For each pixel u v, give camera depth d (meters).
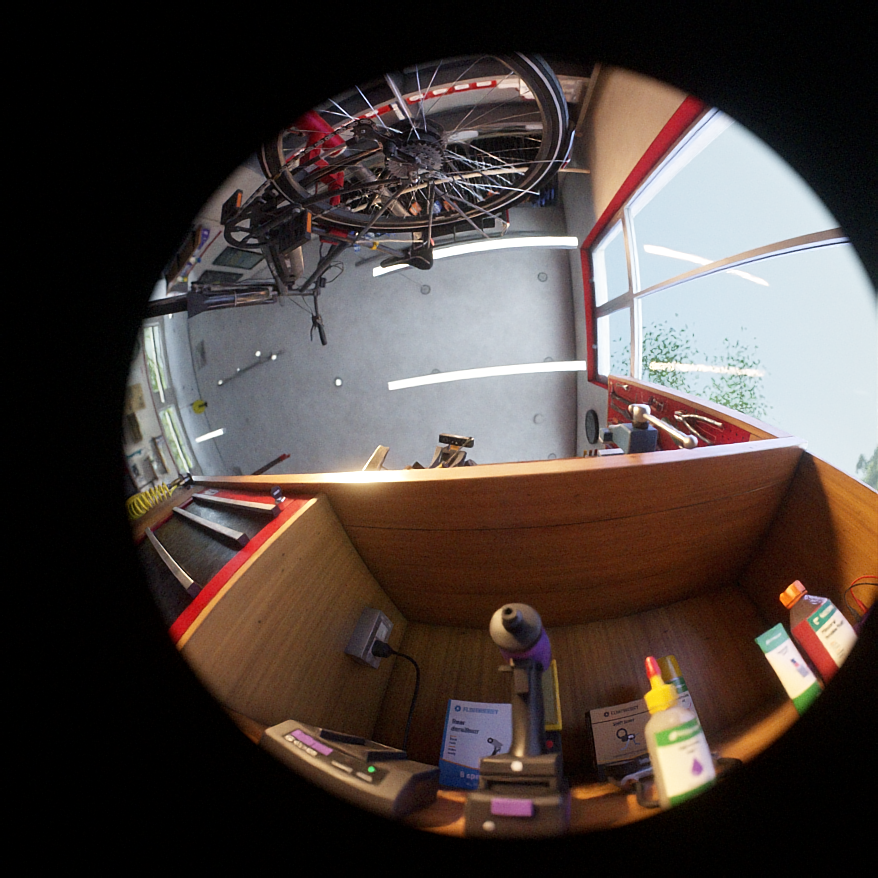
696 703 0.228
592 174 1.066
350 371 2.620
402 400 2.854
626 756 0.140
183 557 0.132
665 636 0.408
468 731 0.196
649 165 0.584
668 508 0.342
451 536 0.366
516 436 3.176
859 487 0.144
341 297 2.210
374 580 0.432
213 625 0.082
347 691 0.230
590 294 2.063
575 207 1.639
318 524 0.309
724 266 0.534
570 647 0.443
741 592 0.432
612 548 0.377
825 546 0.207
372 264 2.103
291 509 0.289
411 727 0.255
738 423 0.459
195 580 0.112
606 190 0.997
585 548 0.375
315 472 3.152
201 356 1.934
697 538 0.378
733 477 0.319
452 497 0.333
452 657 0.433
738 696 0.193
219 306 0.308
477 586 0.425
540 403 3.019
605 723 0.202
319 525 0.311
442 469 0.351
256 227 0.209
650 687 0.303
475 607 0.463
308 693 0.157
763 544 0.399
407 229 0.565
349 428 2.927
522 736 0.118
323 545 0.311
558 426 3.163
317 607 0.256
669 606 0.484
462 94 0.488
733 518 0.361
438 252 1.475
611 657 0.398
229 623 0.103
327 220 0.357
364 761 0.062
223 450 2.755
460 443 0.762
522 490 0.326
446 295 2.393
